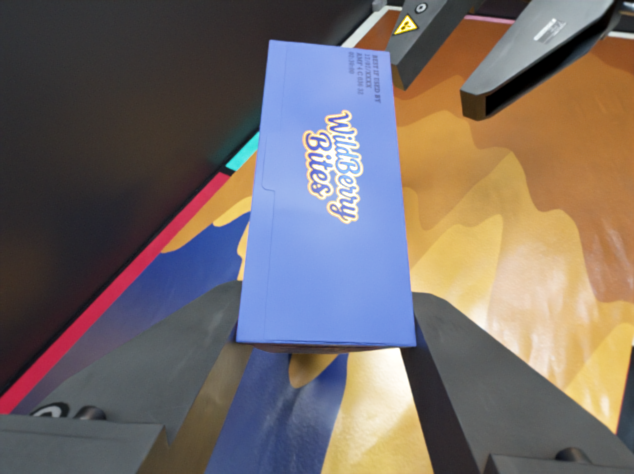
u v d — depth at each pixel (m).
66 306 0.403
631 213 0.372
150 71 0.373
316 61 0.148
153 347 0.088
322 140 0.131
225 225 0.458
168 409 0.069
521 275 0.353
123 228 0.425
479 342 0.096
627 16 0.534
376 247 0.115
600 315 0.320
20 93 0.286
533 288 0.344
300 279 0.108
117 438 0.055
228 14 0.427
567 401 0.076
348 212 0.119
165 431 0.059
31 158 0.312
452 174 0.443
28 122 0.299
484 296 0.348
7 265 0.331
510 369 0.085
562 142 0.442
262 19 0.478
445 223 0.403
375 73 0.149
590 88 0.489
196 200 0.495
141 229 0.449
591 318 0.320
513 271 0.357
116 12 0.322
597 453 0.063
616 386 0.287
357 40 0.669
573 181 0.407
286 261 0.110
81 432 0.056
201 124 0.462
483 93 0.164
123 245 0.436
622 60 0.511
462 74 0.555
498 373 0.084
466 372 0.083
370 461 0.286
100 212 0.391
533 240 0.373
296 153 0.127
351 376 0.326
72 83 0.315
